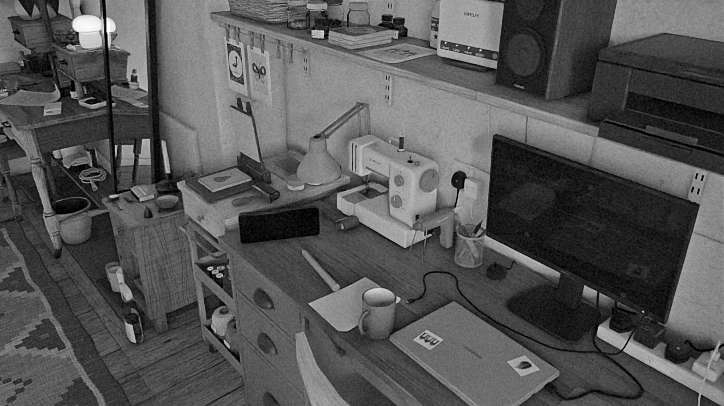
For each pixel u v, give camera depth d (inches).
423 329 55.04
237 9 79.25
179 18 89.35
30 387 87.62
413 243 69.48
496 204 60.23
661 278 48.79
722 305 51.41
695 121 38.96
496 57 54.55
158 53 99.54
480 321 56.19
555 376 50.36
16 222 131.44
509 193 58.33
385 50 62.73
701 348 54.05
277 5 73.72
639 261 49.81
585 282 55.07
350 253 68.09
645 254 49.13
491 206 60.88
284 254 67.72
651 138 37.05
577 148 57.76
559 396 48.52
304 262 66.29
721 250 50.10
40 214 135.50
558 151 59.52
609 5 47.58
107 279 112.35
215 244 77.82
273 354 70.91
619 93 41.21
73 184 149.65
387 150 70.70
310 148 66.05
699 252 51.59
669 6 47.58
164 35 95.46
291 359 67.32
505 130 63.83
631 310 58.47
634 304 51.77
